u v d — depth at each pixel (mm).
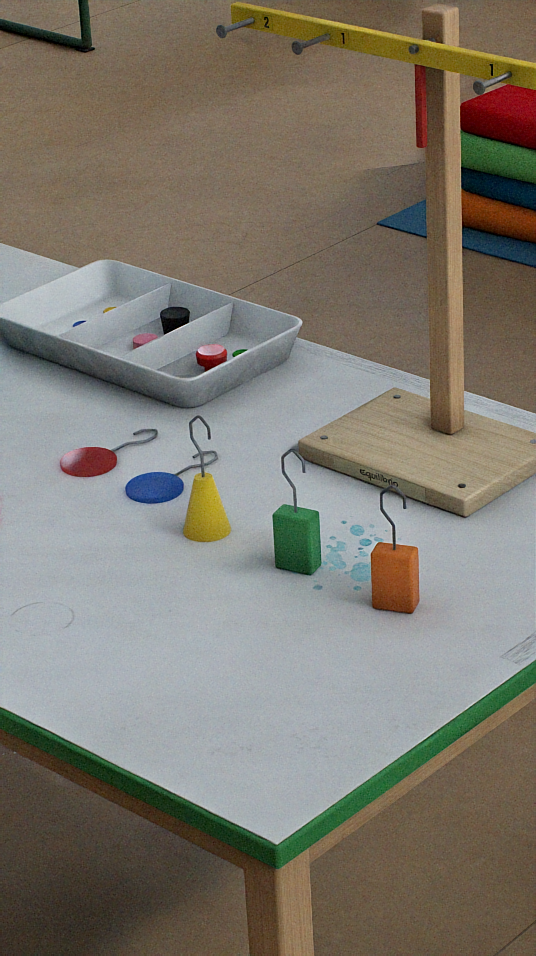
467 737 2087
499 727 2966
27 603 2195
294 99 5217
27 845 2795
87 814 2845
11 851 2786
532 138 4292
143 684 2060
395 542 2125
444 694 2021
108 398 2583
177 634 2132
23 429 2525
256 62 5472
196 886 2708
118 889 2710
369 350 4003
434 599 2163
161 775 1934
